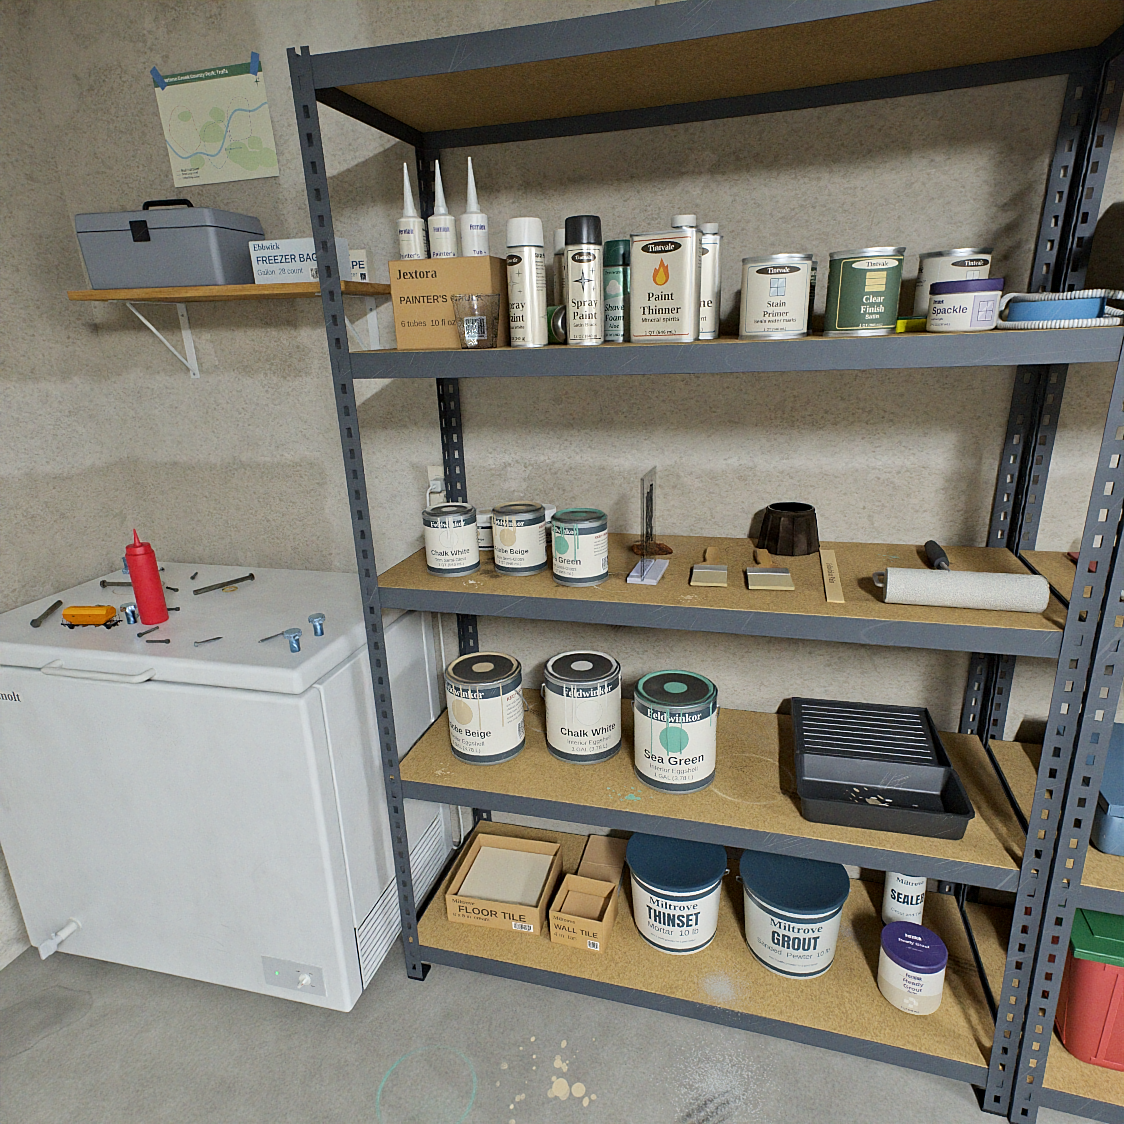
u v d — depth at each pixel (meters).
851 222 1.446
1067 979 1.406
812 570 1.442
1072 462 1.474
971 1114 1.432
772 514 1.538
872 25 1.109
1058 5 1.085
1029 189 1.361
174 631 1.581
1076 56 1.278
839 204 1.442
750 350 1.128
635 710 1.512
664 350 1.161
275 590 1.810
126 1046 1.626
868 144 1.402
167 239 1.610
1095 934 1.338
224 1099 1.505
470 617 1.950
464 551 1.471
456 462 1.807
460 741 1.615
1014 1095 1.394
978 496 1.536
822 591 1.331
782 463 1.617
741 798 1.476
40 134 1.821
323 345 1.820
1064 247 1.352
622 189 1.535
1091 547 1.088
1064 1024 1.431
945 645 1.188
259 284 1.555
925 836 1.353
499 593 1.379
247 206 1.762
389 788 1.589
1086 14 1.127
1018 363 1.043
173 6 1.667
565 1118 1.439
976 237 1.402
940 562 1.398
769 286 1.171
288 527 2.014
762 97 1.408
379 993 1.716
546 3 1.471
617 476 1.725
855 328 1.158
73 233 1.906
